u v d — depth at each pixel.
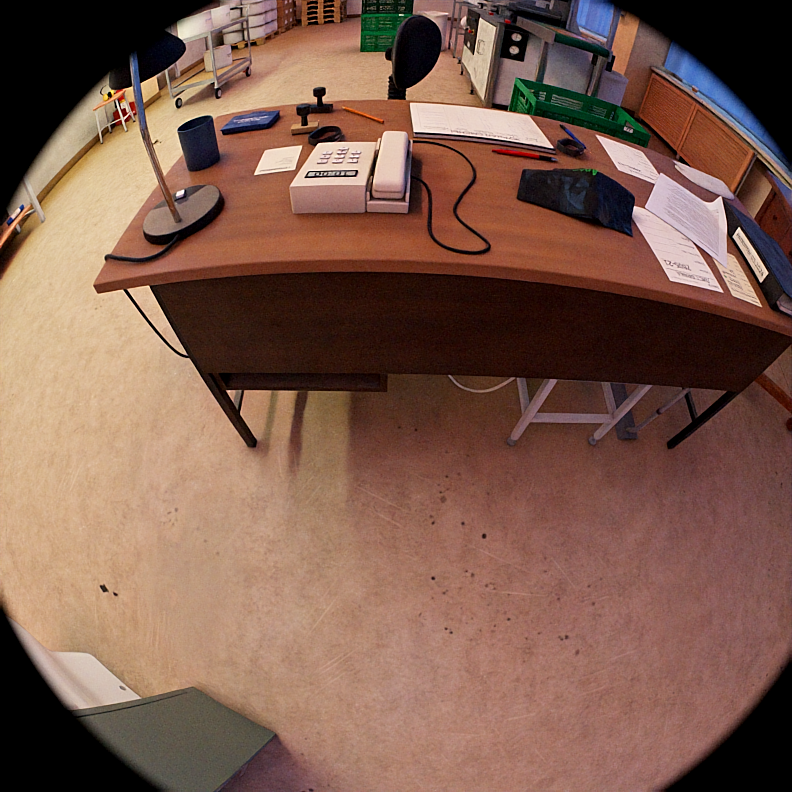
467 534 1.089
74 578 0.893
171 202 0.462
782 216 1.045
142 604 0.905
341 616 0.966
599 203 0.560
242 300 0.605
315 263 0.499
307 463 1.154
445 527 1.095
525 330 0.688
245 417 1.205
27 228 1.797
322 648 0.921
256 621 0.936
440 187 0.589
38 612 0.796
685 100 2.168
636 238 0.581
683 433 1.157
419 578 1.027
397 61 0.847
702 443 1.264
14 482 0.993
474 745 0.806
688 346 0.704
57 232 1.710
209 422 1.189
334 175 0.514
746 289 0.572
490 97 2.143
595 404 1.305
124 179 1.950
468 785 0.740
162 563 0.973
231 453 1.149
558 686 0.889
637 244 0.573
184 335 0.671
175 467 1.112
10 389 1.173
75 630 0.810
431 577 1.030
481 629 0.969
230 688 0.833
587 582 1.033
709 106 1.886
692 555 1.067
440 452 1.195
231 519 1.059
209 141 0.576
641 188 0.686
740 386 0.839
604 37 3.531
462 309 0.643
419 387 1.290
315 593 0.989
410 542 1.071
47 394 1.182
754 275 0.600
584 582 1.033
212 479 1.107
